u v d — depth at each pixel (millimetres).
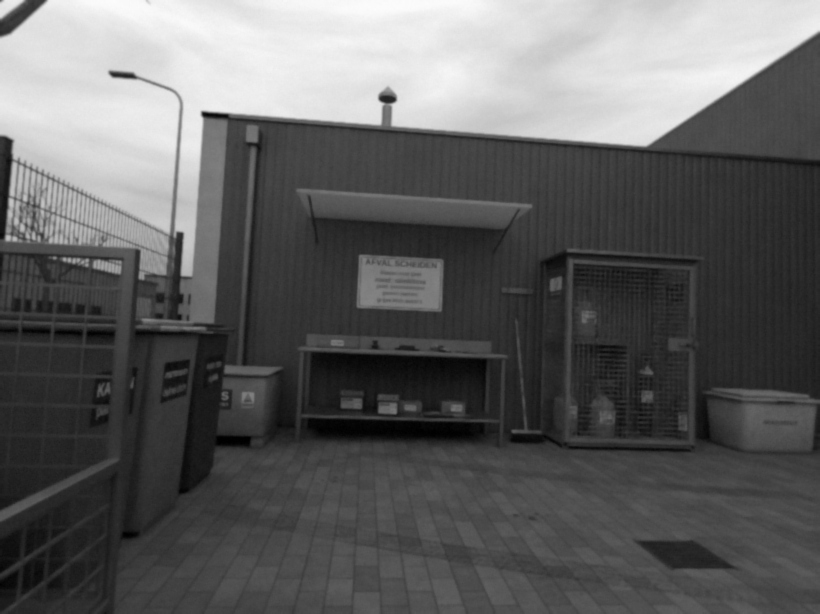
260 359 5098
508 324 5357
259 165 5210
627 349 4786
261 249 5162
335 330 5185
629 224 5549
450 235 5355
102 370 1851
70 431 1704
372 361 5202
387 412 4611
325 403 5133
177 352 2582
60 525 1696
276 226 5190
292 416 5095
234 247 5138
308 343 5103
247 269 5047
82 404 1736
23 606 1513
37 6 4683
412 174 5355
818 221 5763
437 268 5316
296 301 5165
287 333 5138
